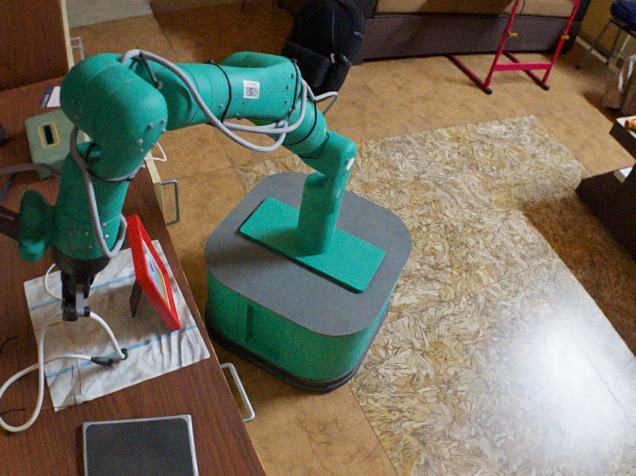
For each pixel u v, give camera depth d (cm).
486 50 281.3
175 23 262.7
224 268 125.5
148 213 98.7
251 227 133.7
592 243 195.6
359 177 199.0
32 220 49.5
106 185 45.7
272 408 135.5
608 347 162.8
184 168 189.3
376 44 246.7
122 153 42.2
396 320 159.2
